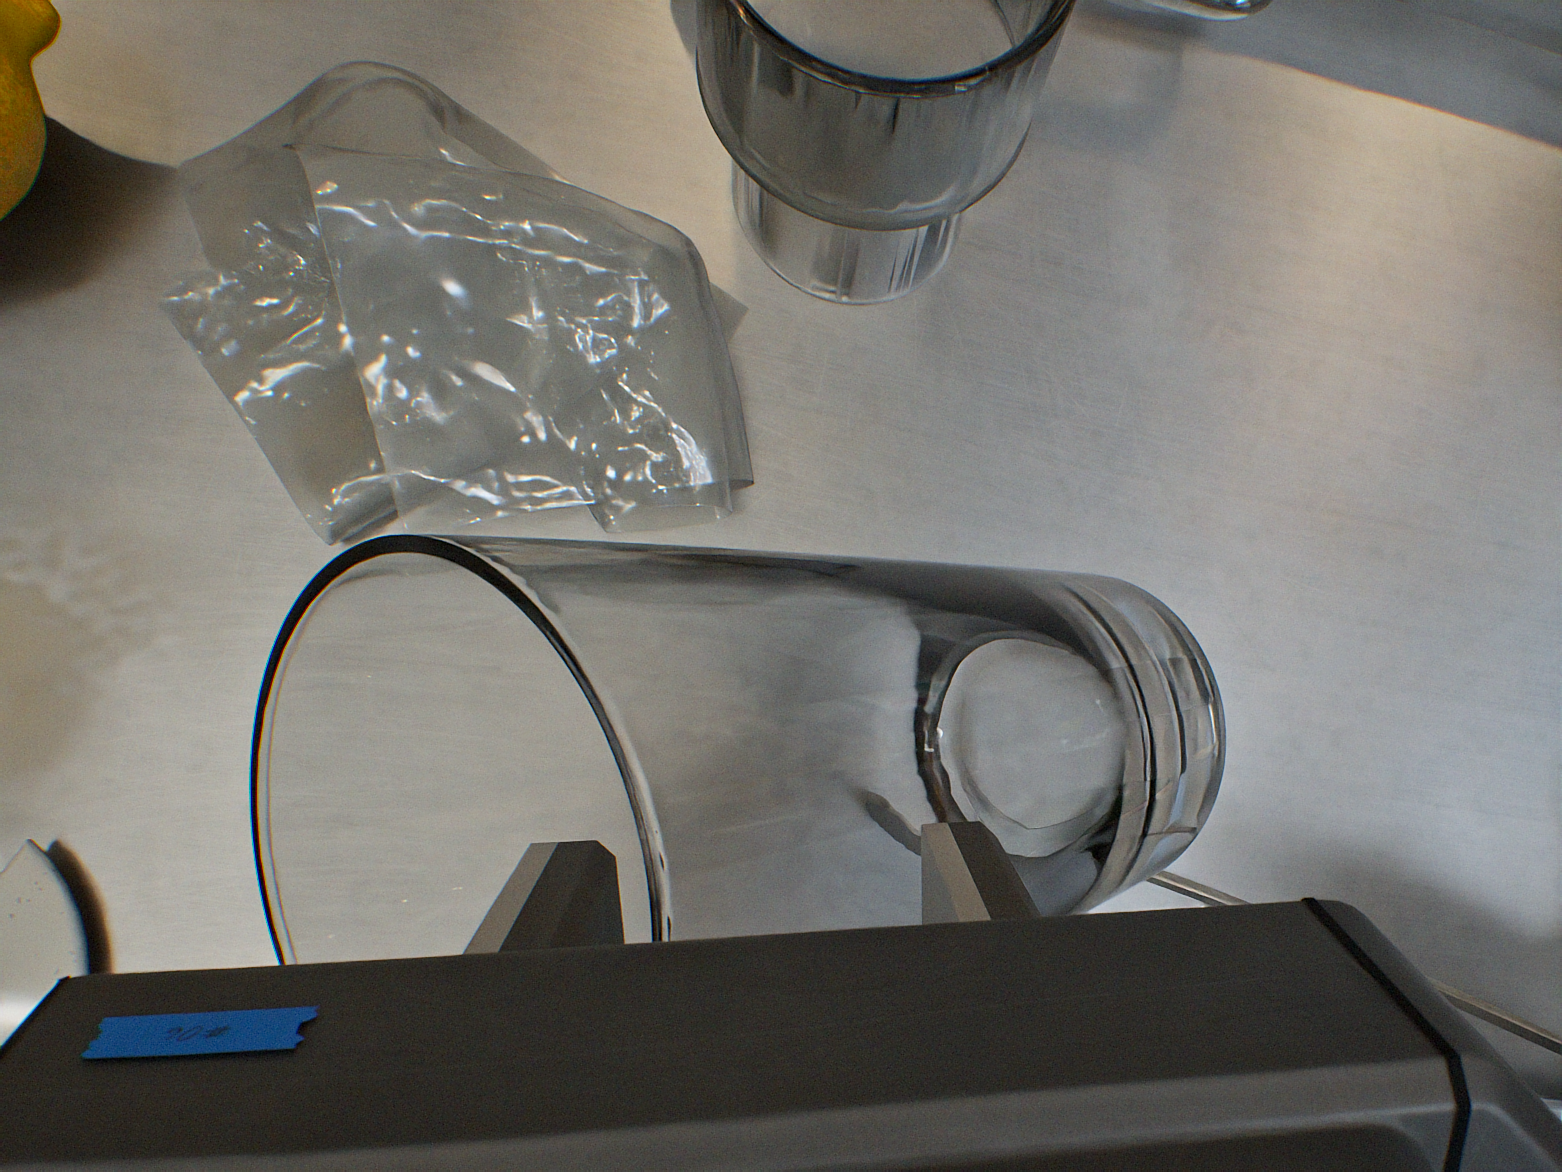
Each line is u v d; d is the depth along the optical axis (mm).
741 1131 72
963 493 373
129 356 328
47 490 322
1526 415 412
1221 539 388
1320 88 405
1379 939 94
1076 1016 83
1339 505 397
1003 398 377
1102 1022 82
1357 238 404
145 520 327
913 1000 84
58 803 319
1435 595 402
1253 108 399
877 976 87
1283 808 387
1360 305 403
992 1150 73
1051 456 379
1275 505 393
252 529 333
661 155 361
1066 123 386
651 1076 75
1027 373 379
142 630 326
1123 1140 75
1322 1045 80
